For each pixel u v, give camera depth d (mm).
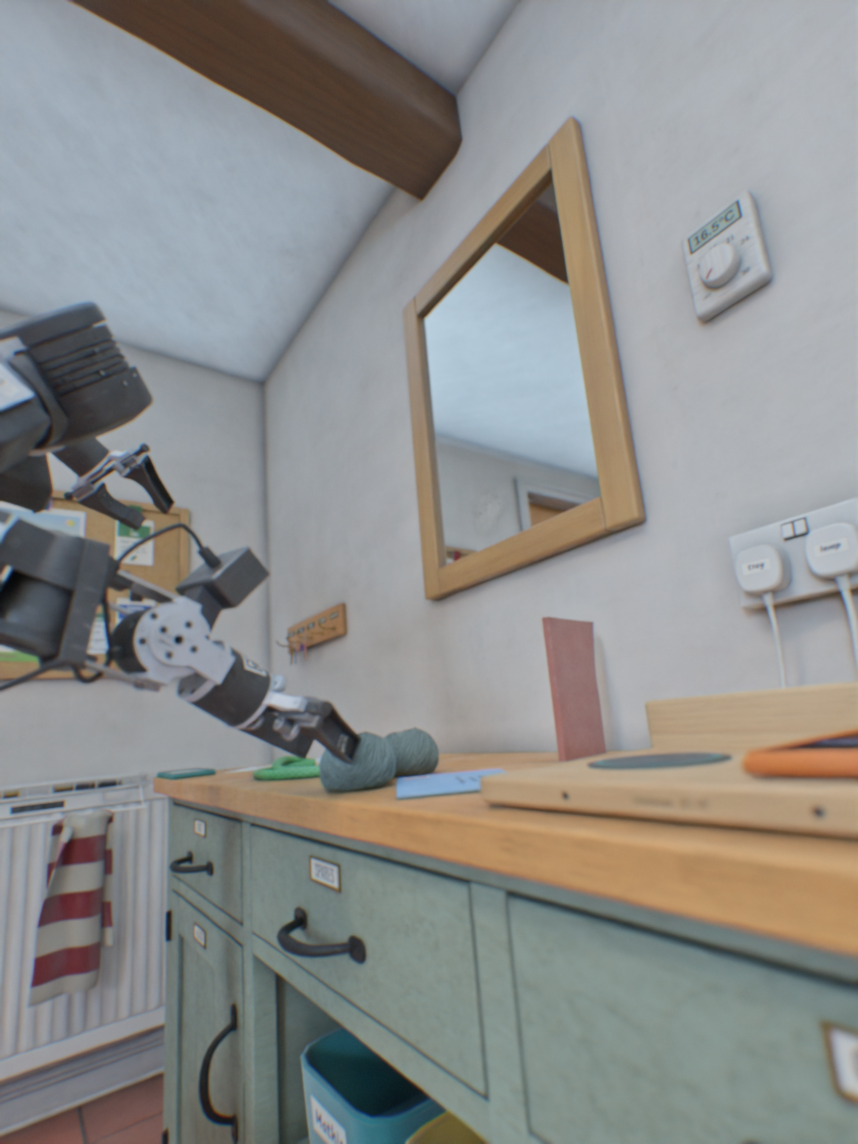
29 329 423
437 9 1089
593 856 274
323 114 1133
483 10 1097
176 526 457
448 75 1202
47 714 1575
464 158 1206
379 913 471
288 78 1066
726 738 456
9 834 1371
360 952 486
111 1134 1311
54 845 1365
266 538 2067
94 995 1400
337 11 1072
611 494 819
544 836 299
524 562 961
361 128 1163
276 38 1003
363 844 502
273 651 1951
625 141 867
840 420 614
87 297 1706
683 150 786
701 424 742
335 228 1544
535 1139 326
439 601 1187
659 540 781
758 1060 232
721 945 249
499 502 1035
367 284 1537
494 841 330
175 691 1779
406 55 1160
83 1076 1444
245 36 997
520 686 982
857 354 604
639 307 829
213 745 1810
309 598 1730
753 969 235
